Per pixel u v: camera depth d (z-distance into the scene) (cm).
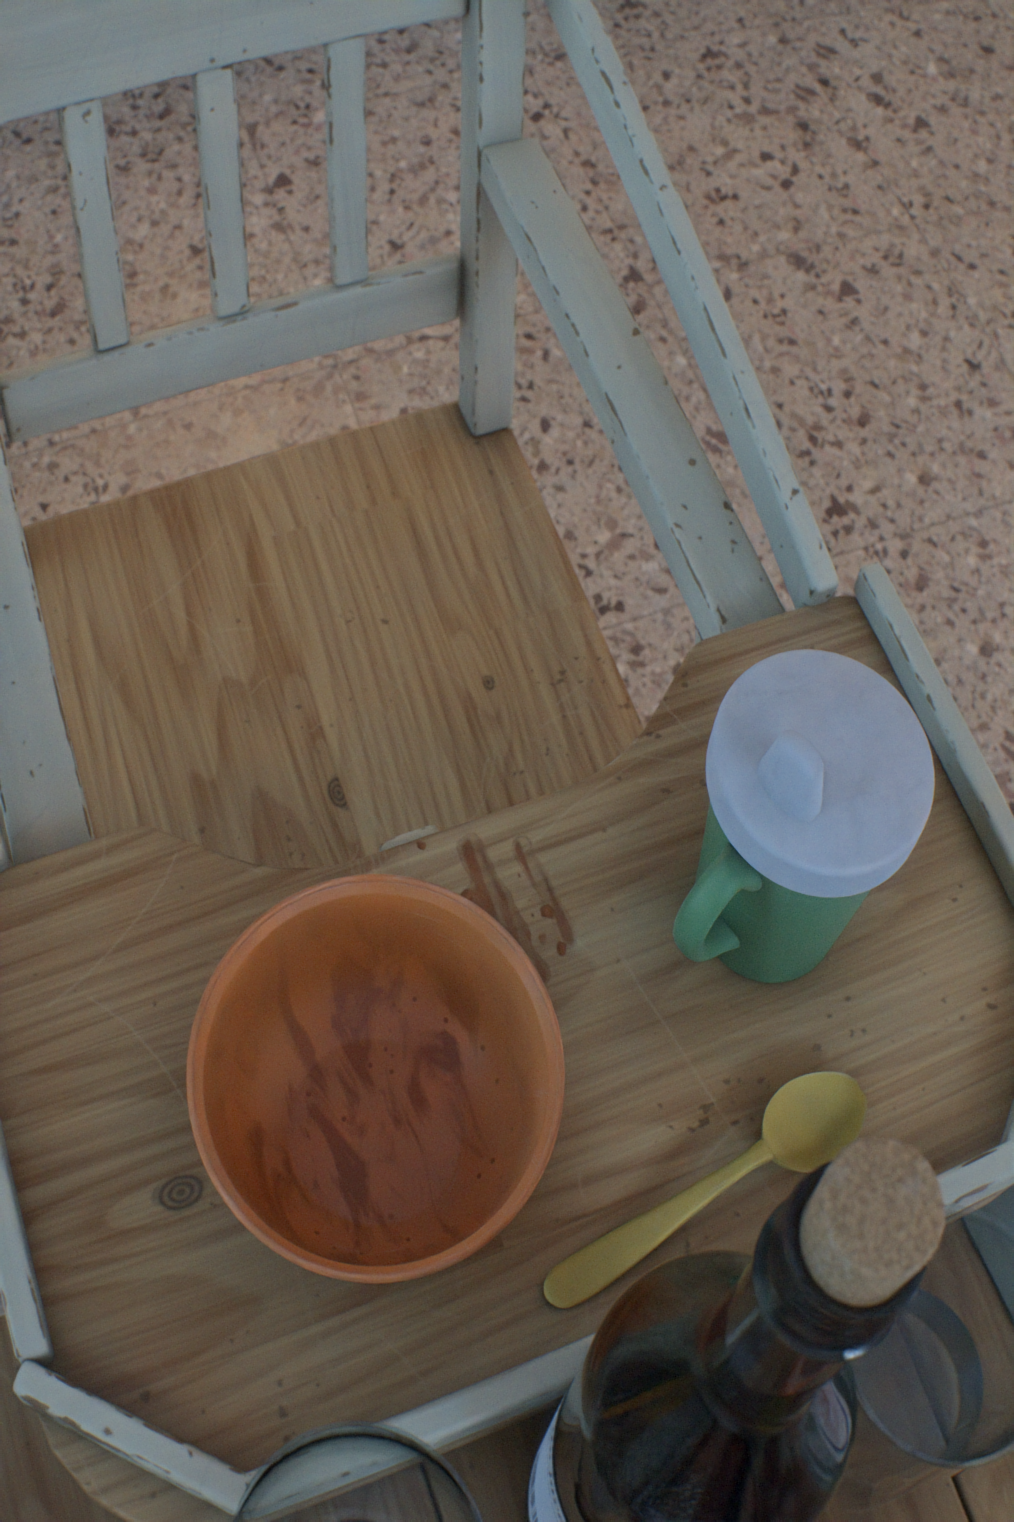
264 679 89.3
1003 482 179.7
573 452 177.0
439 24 213.4
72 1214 53.9
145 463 172.6
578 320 77.5
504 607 92.7
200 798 85.5
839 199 201.3
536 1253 54.4
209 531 94.0
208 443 174.5
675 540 71.6
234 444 174.6
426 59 209.4
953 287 195.0
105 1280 52.9
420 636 91.3
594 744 88.6
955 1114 57.7
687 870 61.9
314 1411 51.3
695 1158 56.4
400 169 198.0
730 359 70.2
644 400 75.2
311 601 92.0
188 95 203.1
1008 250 199.5
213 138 78.7
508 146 83.5
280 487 95.9
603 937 60.3
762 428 69.2
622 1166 56.1
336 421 177.0
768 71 213.5
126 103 201.8
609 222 195.6
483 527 95.3
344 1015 57.2
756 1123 57.1
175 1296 52.8
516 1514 54.1
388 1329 52.8
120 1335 52.0
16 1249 51.5
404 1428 49.7
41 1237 53.4
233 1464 50.2
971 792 62.9
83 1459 49.9
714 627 69.6
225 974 52.9
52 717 64.9
